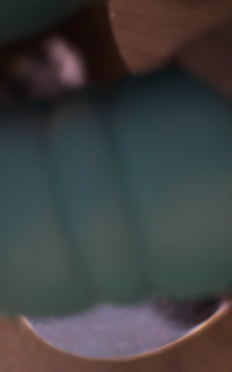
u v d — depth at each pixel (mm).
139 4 154
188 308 68
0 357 96
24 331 97
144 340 69
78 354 73
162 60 128
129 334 70
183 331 66
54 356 90
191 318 67
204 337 76
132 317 72
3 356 96
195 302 68
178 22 135
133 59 136
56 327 79
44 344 92
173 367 76
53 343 77
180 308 69
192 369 74
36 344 93
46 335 79
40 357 91
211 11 129
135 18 150
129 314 73
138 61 134
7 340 98
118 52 58
